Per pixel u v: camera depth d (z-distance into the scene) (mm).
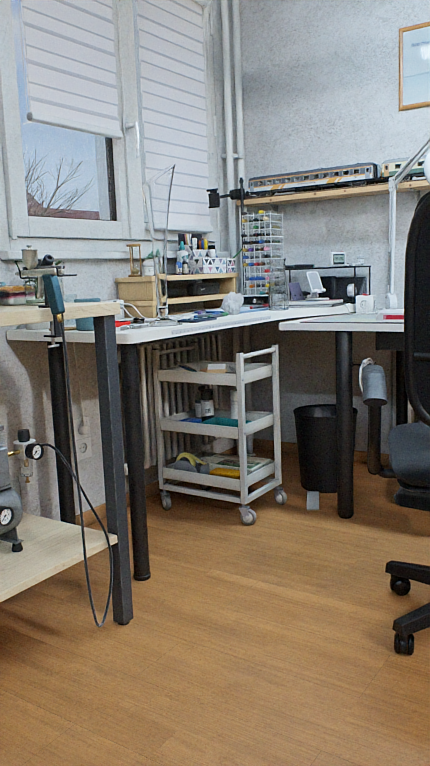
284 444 3481
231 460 2714
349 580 2033
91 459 2584
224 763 1296
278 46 3189
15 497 1671
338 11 3007
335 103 3077
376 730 1371
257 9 3220
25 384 2300
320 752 1315
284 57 3180
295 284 2989
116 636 1770
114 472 1747
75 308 1588
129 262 2702
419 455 1562
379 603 1887
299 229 3268
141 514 2056
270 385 3489
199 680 1564
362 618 1810
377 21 2920
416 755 1297
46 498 2406
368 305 2857
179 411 2848
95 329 1708
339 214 3144
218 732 1384
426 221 1351
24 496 2322
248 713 1440
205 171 3022
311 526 2472
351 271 3153
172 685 1549
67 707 1485
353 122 3043
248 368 2723
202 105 2987
